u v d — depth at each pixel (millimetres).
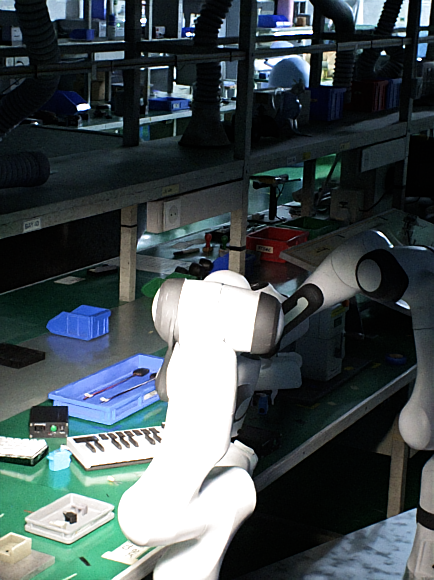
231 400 2041
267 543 4262
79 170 3500
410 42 4943
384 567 2693
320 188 6186
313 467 4933
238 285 2172
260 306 2061
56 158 3699
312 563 2696
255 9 3745
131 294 4146
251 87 3799
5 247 4966
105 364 3477
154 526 2050
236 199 3824
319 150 4319
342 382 3389
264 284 3002
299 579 2623
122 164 3640
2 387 3256
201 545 2146
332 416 3136
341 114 5031
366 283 2627
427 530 2642
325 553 2745
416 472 4930
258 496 4638
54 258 4889
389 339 3828
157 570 2160
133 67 3232
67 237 4839
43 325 3827
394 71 5771
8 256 4970
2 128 3483
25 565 2269
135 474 2724
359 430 3899
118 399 3172
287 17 13352
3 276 5005
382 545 2796
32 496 2596
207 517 2104
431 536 2633
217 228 5387
